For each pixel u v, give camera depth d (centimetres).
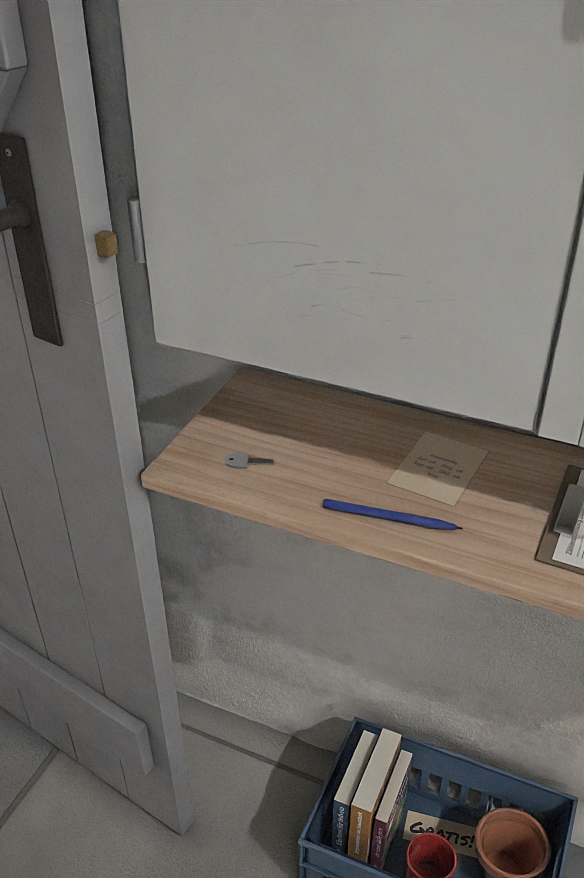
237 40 62.2
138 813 137.2
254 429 95.4
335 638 130.6
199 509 126.0
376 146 62.4
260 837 133.8
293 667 138.4
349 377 75.3
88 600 108.1
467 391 70.9
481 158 59.6
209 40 63.1
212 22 62.3
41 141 69.2
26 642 128.4
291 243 70.1
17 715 149.4
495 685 120.7
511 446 92.6
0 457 102.1
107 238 72.8
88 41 90.3
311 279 71.2
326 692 138.6
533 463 90.1
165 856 131.3
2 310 85.4
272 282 73.1
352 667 132.2
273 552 125.3
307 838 121.1
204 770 143.6
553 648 112.7
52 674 124.2
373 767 120.2
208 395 113.1
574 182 57.9
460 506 84.5
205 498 86.8
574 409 67.2
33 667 126.0
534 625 111.2
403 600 118.8
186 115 67.5
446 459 90.6
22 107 68.4
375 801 116.0
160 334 81.9
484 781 128.8
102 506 93.7
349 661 131.7
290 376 104.8
